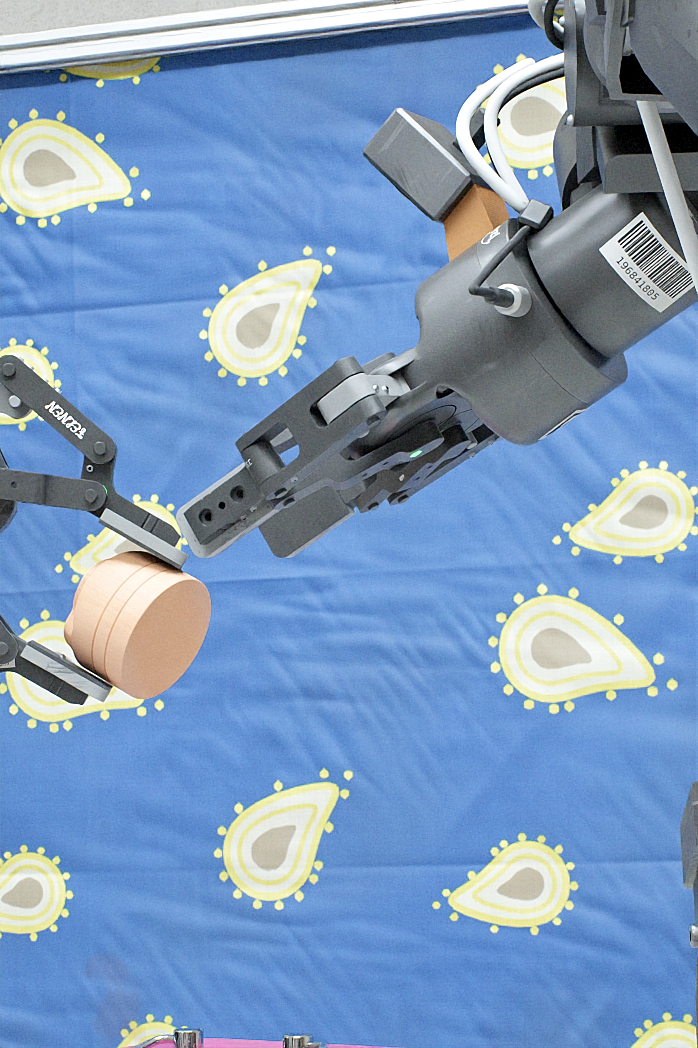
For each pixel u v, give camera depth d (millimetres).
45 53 1614
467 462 1535
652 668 1494
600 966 1490
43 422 1618
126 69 1619
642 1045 1480
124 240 1611
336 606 1553
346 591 1552
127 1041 1572
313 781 1549
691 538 1493
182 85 1607
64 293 1620
